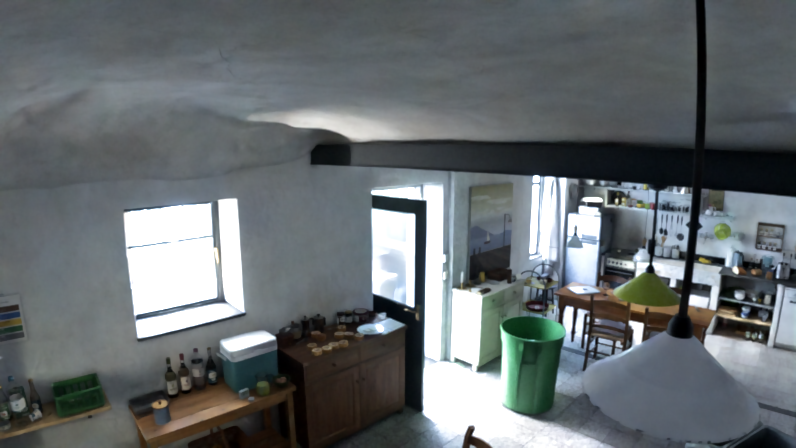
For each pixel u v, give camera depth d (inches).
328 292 155.68
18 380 91.92
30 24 27.33
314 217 148.23
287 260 142.92
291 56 51.95
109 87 73.32
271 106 103.79
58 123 85.56
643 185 255.42
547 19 36.61
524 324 176.63
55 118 84.03
